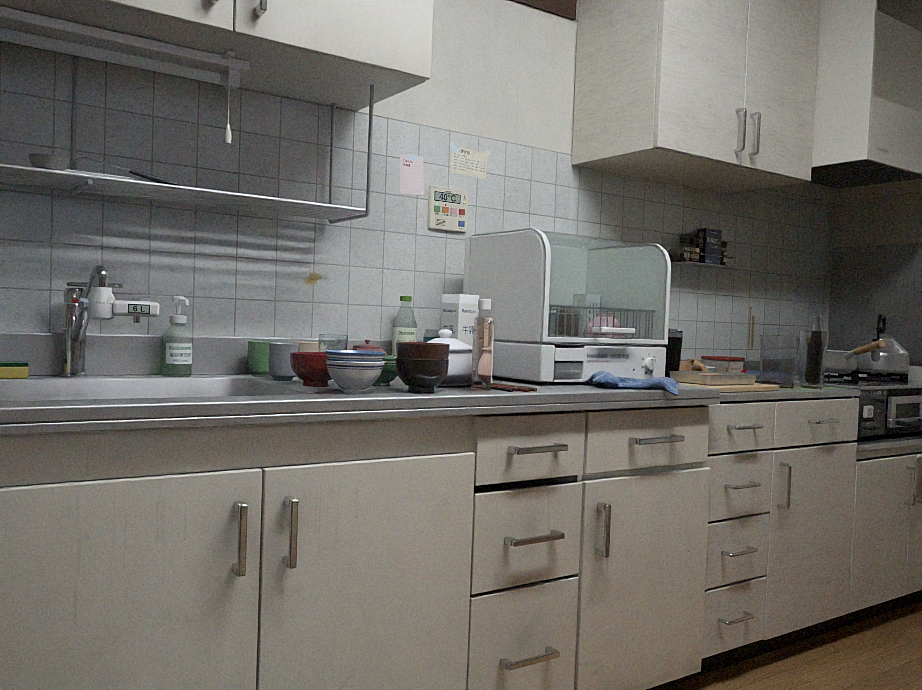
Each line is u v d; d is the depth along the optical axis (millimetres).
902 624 2685
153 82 1780
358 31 1665
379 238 2120
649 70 2232
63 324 1649
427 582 1562
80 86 1697
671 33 2216
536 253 1907
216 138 1864
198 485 1300
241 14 1525
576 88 2477
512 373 1977
